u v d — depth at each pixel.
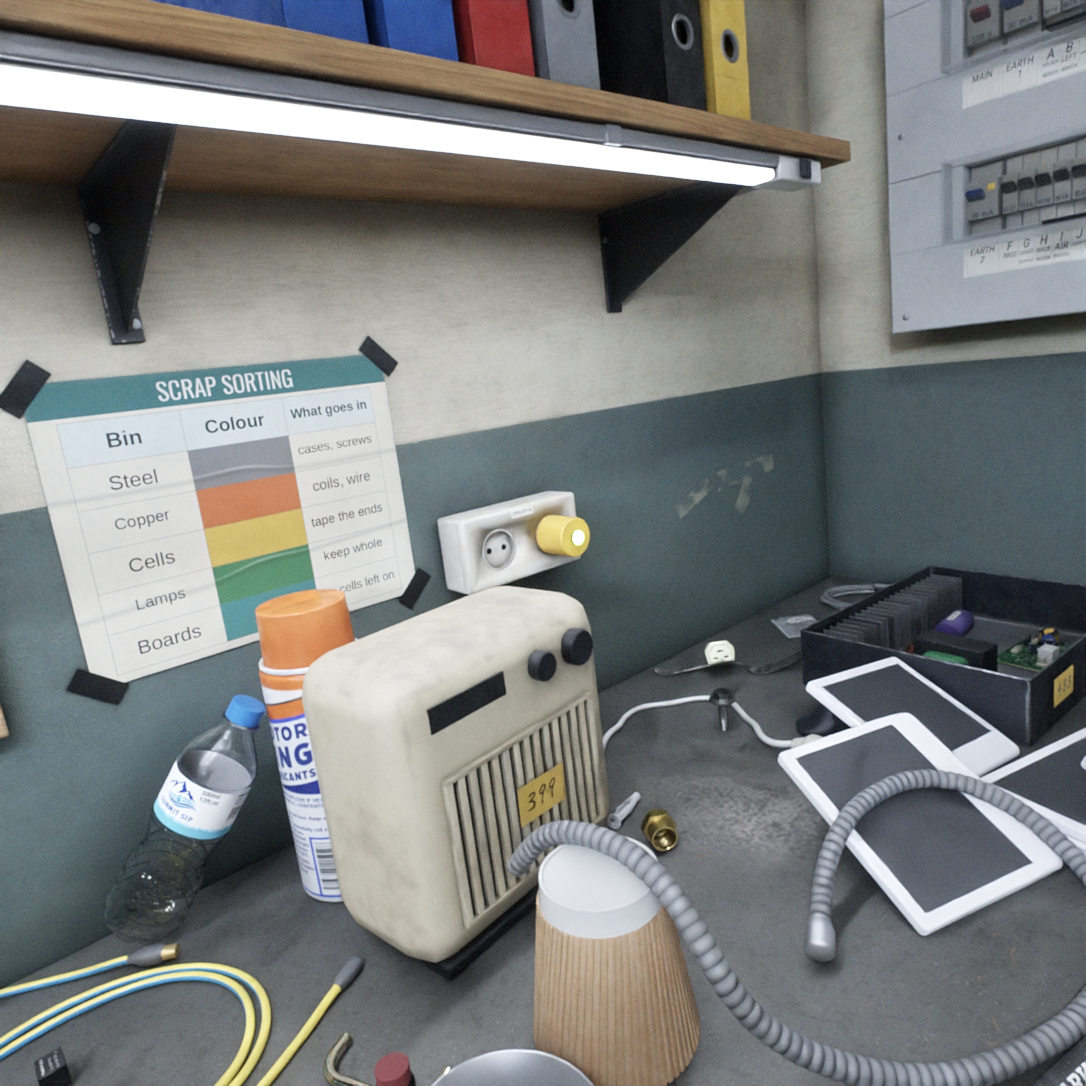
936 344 1.123
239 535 0.669
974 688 0.761
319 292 0.699
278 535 0.692
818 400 1.269
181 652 0.645
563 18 0.537
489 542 0.794
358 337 0.728
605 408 0.949
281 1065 0.475
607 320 0.939
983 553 1.139
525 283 0.852
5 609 0.563
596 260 0.919
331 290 0.707
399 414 0.763
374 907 0.533
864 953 0.513
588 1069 0.432
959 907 0.530
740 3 0.662
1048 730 0.758
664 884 0.424
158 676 0.636
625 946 0.424
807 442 1.257
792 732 0.816
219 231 0.639
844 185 1.171
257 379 0.668
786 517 1.234
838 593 1.219
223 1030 0.513
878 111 1.110
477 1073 0.433
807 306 1.226
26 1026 0.531
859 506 1.270
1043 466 1.054
